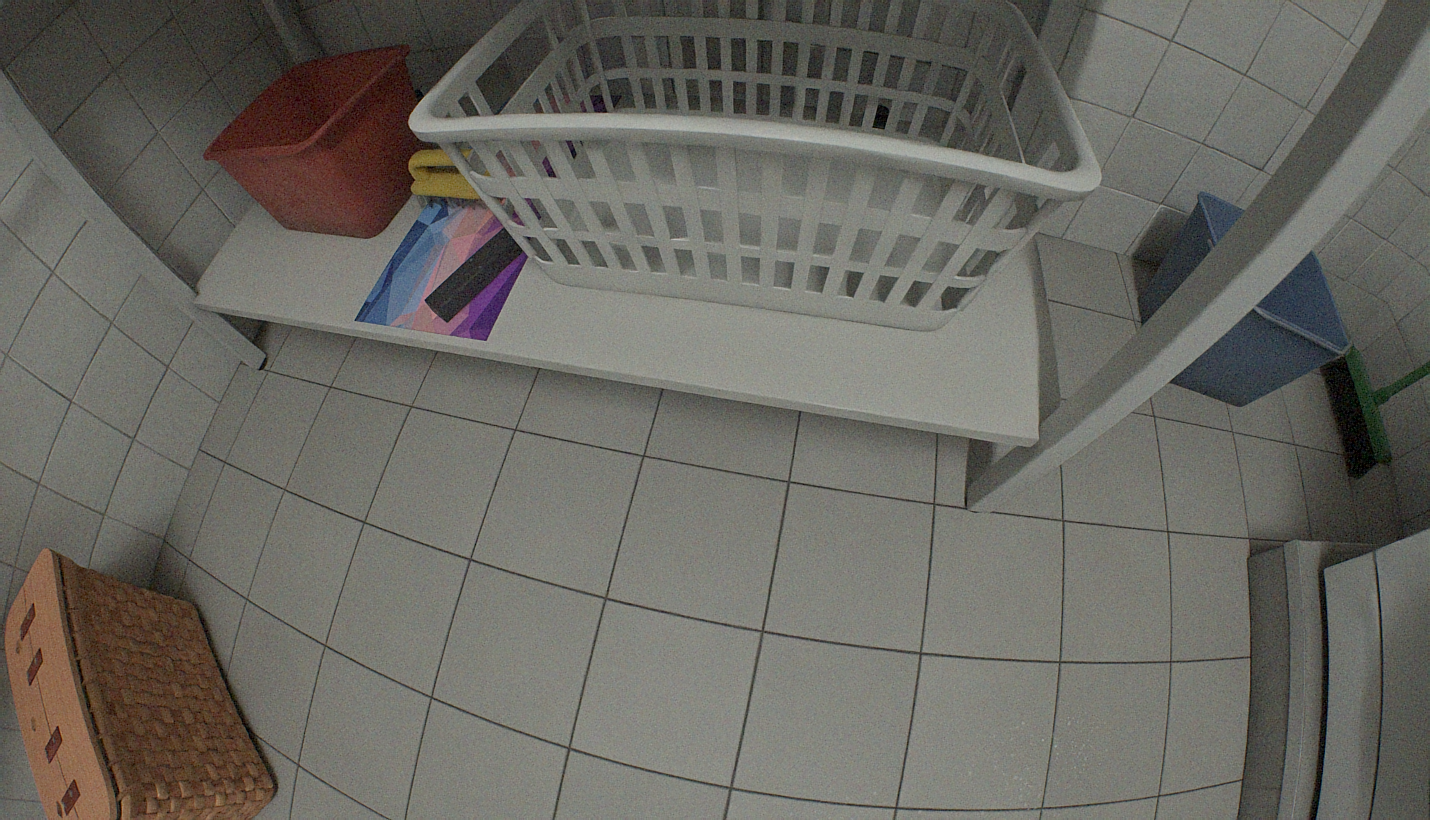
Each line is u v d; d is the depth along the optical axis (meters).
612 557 0.670
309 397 0.791
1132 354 0.349
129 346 0.561
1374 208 0.545
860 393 0.527
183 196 0.617
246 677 0.554
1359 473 0.634
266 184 0.564
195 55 0.536
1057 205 0.349
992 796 0.505
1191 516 0.659
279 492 0.705
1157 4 0.486
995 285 0.592
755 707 0.578
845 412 0.526
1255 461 0.693
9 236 0.286
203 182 0.653
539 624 0.626
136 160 0.495
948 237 0.406
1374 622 0.344
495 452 0.741
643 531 0.686
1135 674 0.559
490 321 0.577
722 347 0.555
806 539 0.677
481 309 0.586
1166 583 0.615
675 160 0.380
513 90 0.866
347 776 0.505
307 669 0.574
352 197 0.583
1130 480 0.695
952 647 0.602
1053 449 0.473
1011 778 0.514
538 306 0.587
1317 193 0.165
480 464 0.732
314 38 0.746
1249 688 0.516
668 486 0.715
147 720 0.336
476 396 0.785
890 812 0.507
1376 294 0.694
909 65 0.574
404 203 0.688
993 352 0.548
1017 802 0.497
